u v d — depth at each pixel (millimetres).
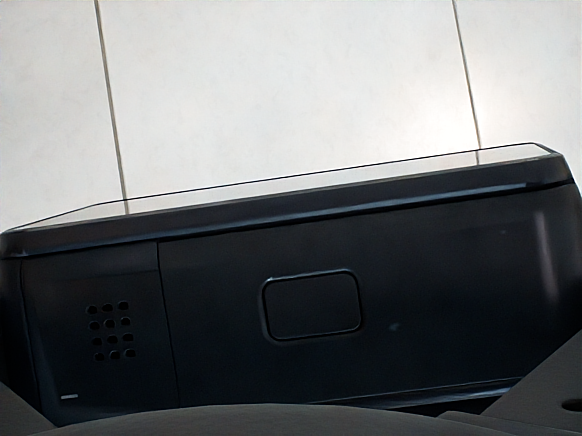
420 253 151
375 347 152
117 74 1320
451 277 150
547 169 150
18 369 158
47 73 1284
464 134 1519
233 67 1387
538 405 102
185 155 1339
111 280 155
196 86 1361
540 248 149
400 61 1494
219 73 1377
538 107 1581
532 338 150
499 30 1575
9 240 158
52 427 105
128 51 1331
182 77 1355
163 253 154
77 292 155
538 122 1577
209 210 154
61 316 156
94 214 170
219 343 154
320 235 152
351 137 1442
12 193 1243
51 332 156
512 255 149
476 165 152
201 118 1357
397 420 53
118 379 156
